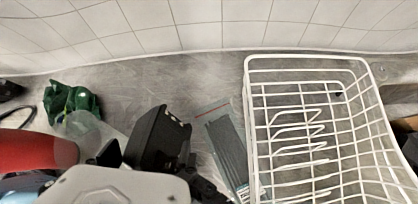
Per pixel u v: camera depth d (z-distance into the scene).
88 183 0.096
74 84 0.461
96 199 0.086
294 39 0.428
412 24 0.349
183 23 0.375
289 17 0.358
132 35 0.394
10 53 0.391
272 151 0.375
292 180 0.349
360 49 0.443
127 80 0.453
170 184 0.107
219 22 0.378
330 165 0.353
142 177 0.111
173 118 0.223
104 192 0.093
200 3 0.327
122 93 0.440
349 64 0.443
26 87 0.472
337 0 0.295
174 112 0.416
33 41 0.353
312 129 0.386
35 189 0.198
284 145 0.378
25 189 0.194
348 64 0.443
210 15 0.358
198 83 0.439
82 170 0.108
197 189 0.131
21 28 0.317
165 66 0.461
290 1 0.316
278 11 0.345
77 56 0.435
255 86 0.430
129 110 0.423
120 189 0.097
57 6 0.275
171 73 0.453
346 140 0.369
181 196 0.100
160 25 0.375
